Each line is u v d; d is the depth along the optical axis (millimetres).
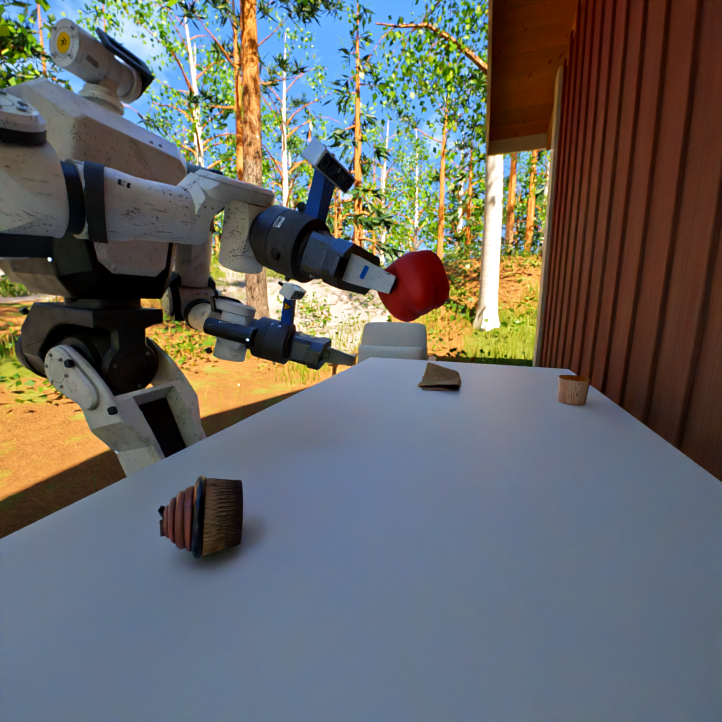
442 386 806
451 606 223
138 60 533
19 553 264
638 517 314
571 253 1492
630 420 583
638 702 163
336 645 196
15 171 245
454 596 231
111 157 470
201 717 159
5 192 248
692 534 288
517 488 369
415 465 423
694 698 163
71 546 274
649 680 173
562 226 1715
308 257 386
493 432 532
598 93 1230
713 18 562
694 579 239
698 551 267
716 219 539
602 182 1150
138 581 241
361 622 211
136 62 535
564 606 221
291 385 3904
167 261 607
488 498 350
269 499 348
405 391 783
